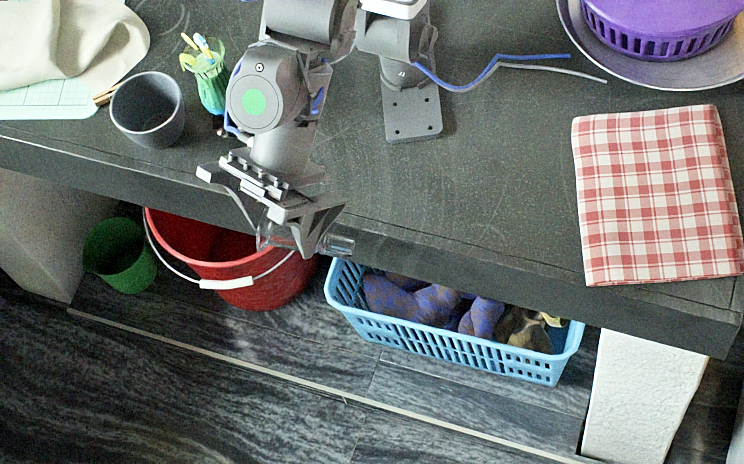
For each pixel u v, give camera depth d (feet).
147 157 4.428
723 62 4.245
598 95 4.268
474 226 4.084
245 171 3.366
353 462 6.491
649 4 4.009
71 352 7.075
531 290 4.111
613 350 4.653
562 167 4.146
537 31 4.445
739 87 4.198
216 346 6.774
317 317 6.769
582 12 4.419
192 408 6.785
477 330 6.289
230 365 6.788
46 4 4.762
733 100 4.175
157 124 4.469
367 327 6.251
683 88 4.136
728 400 6.182
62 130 4.550
